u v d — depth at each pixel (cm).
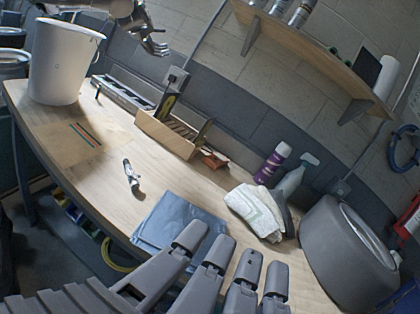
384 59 47.5
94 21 84.4
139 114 63.0
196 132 74.8
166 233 33.4
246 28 69.7
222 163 72.7
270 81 75.1
